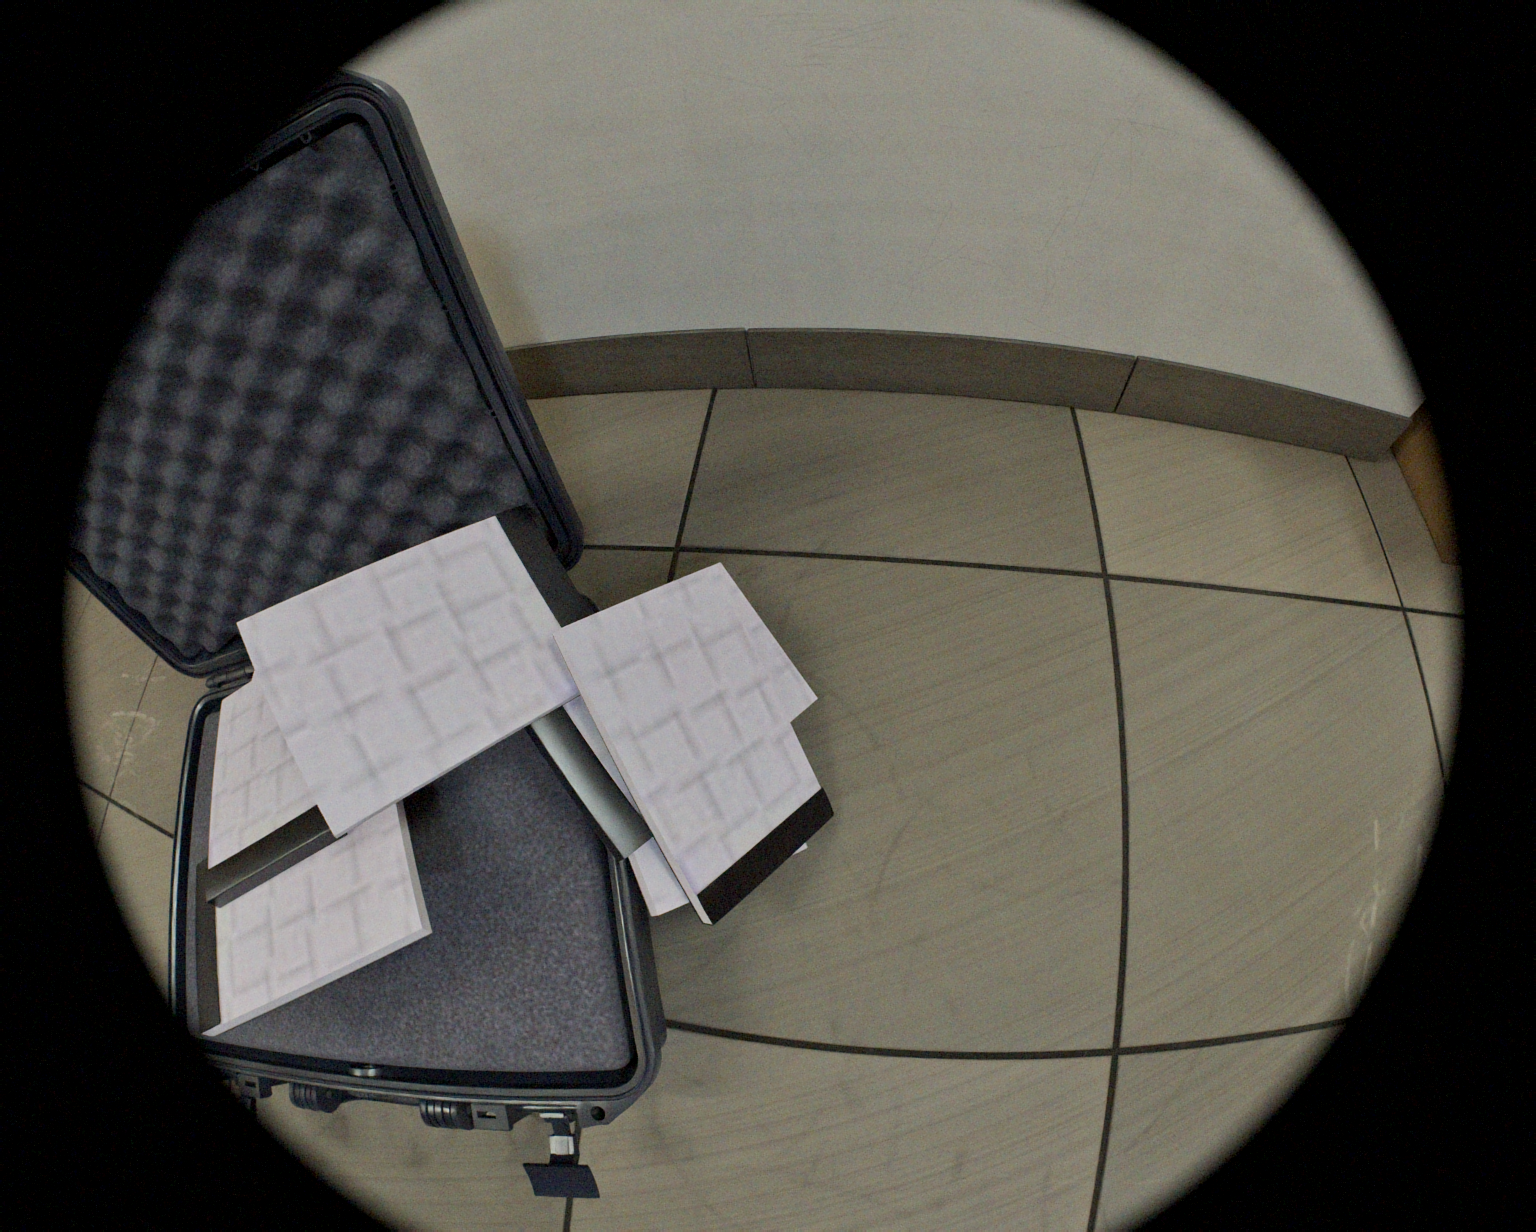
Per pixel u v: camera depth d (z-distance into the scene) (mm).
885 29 247
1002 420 498
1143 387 453
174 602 341
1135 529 438
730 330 484
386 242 213
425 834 324
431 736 253
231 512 301
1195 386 435
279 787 286
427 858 317
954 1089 295
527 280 448
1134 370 440
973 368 481
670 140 331
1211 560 418
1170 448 469
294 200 188
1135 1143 258
